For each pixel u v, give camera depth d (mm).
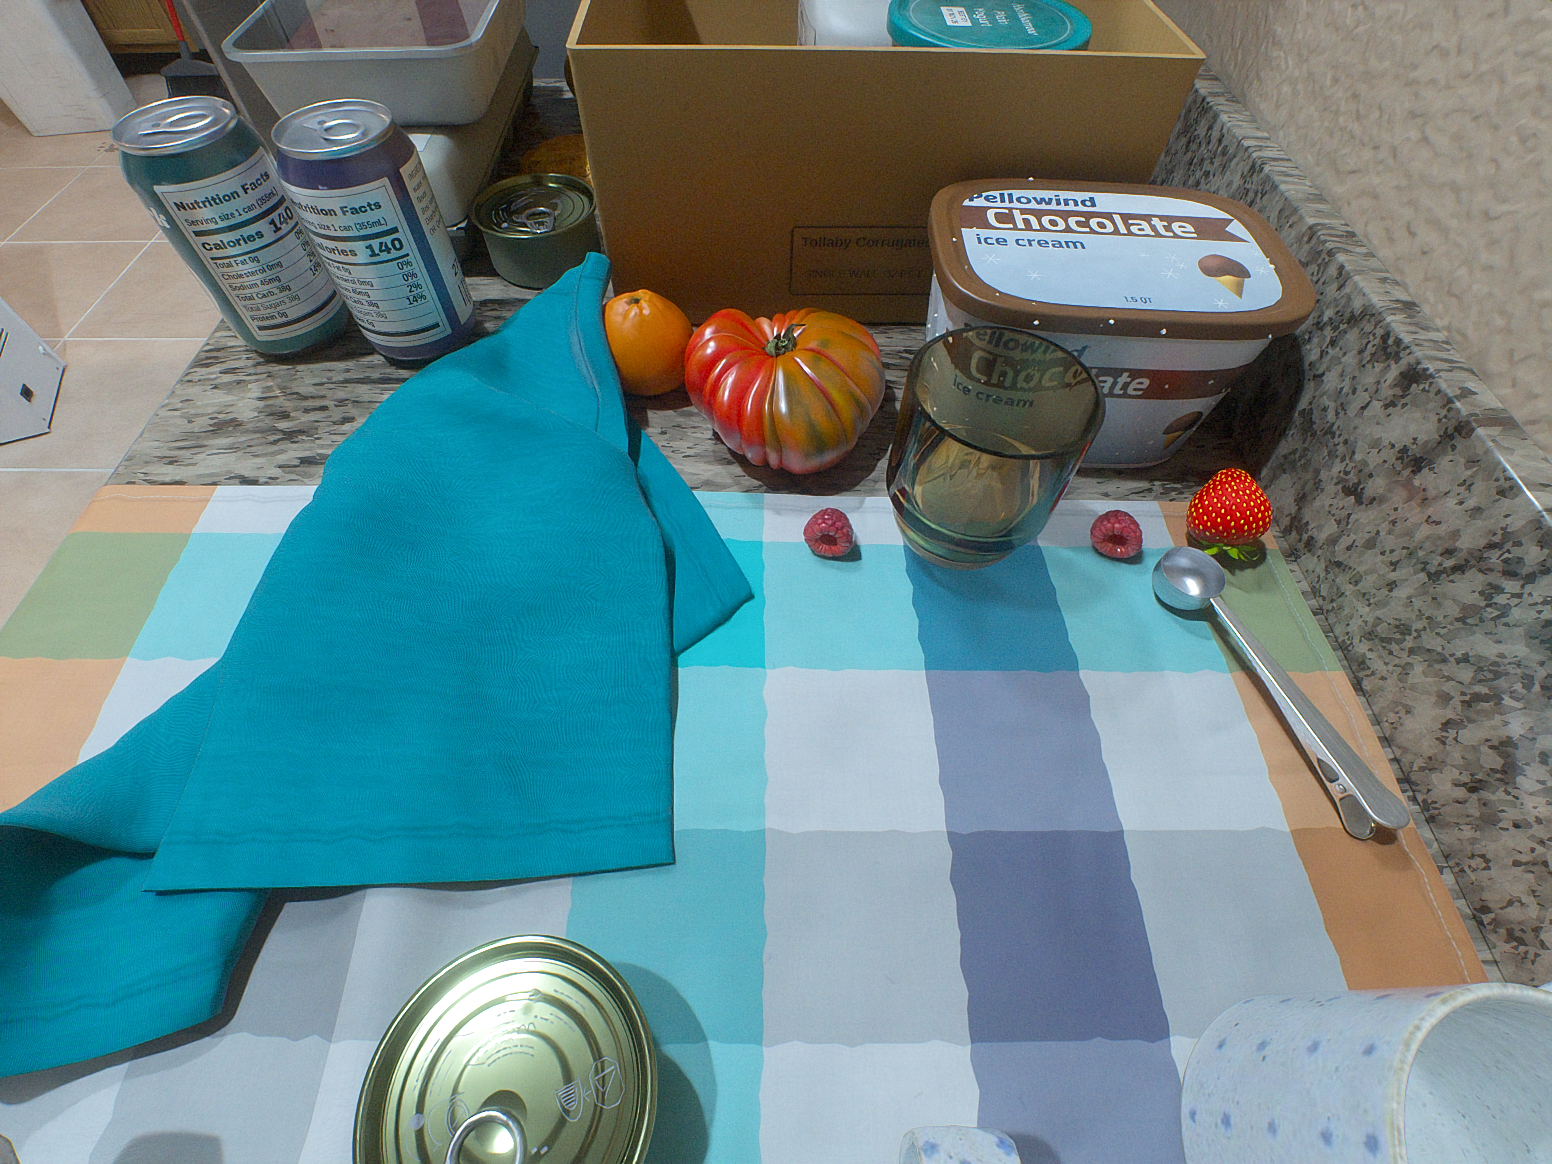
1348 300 310
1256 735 290
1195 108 421
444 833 245
